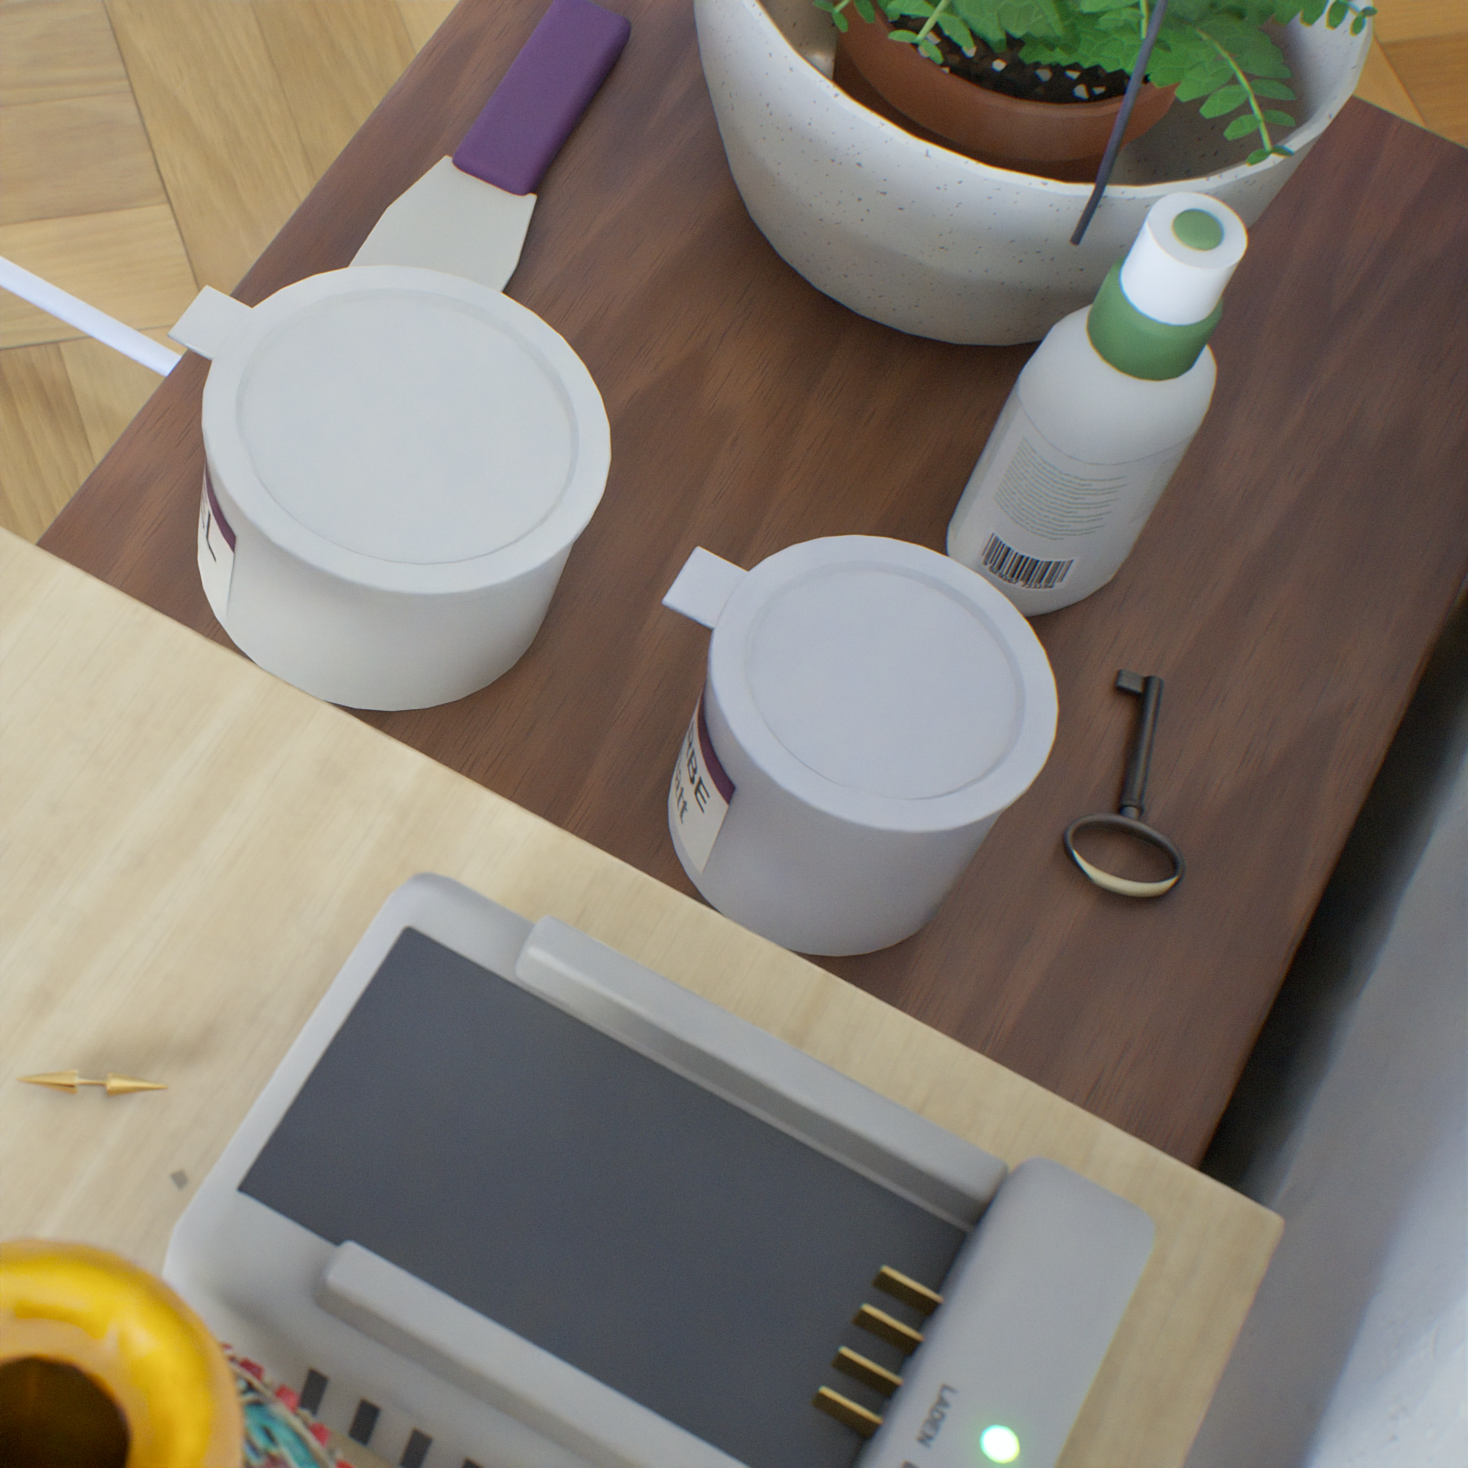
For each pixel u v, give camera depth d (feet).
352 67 6.280
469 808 2.390
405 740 3.126
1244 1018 3.074
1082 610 3.301
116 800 2.358
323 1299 2.006
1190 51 3.022
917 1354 2.014
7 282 5.803
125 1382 1.444
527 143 3.488
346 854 2.357
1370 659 3.311
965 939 3.084
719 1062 2.107
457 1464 2.034
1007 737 2.901
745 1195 2.089
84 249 5.969
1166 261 2.903
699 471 3.336
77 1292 1.440
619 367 3.395
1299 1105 3.148
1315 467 3.434
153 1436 1.431
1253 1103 3.468
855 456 3.370
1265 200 3.226
